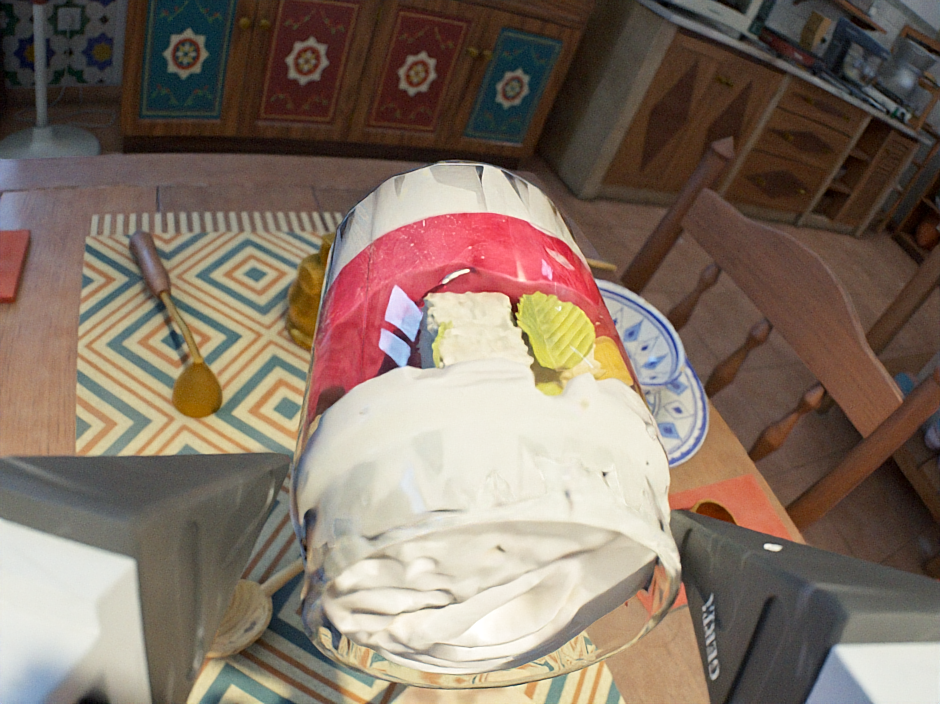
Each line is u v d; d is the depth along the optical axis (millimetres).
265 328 505
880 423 550
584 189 2555
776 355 2229
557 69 2225
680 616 431
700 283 742
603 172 2518
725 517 475
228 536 87
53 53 1827
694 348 2067
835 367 594
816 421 2012
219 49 1719
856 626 56
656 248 793
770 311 661
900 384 1836
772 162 2863
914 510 1849
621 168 2551
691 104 2404
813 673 58
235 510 87
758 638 74
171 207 580
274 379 471
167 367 446
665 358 570
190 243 549
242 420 436
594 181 2540
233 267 544
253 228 595
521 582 105
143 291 490
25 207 516
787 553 82
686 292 2328
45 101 1600
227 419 432
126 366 433
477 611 107
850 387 580
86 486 63
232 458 102
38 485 59
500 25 2005
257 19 1689
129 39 1563
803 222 3381
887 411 544
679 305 770
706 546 96
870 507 1778
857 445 573
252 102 1895
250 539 96
